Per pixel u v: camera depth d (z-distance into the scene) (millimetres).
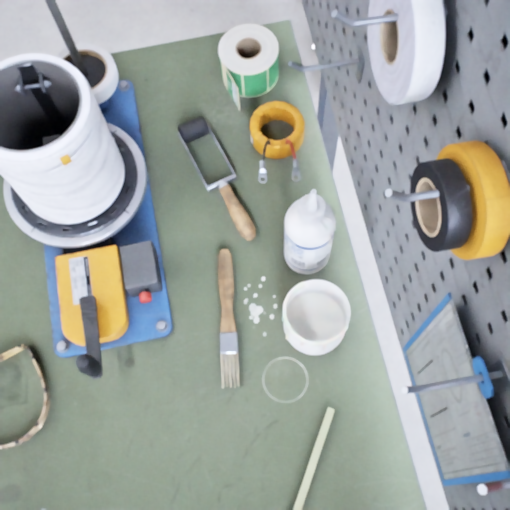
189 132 1078
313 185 1067
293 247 923
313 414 939
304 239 884
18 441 923
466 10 492
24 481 921
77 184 901
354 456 917
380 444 921
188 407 948
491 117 484
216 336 984
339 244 1029
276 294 1004
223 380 948
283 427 934
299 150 1091
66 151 831
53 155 823
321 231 879
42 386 967
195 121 1082
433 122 605
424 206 521
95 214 994
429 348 697
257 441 928
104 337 956
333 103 1026
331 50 967
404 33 527
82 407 954
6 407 958
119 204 1010
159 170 1087
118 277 988
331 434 928
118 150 1007
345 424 932
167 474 917
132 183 1022
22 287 1023
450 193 467
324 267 1017
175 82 1148
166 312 992
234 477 912
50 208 947
